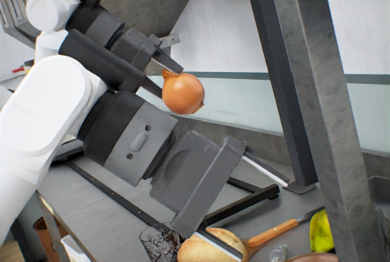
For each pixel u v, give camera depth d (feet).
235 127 5.678
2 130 1.787
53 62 1.830
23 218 11.086
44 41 3.501
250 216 4.186
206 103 6.281
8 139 1.785
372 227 1.896
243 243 3.790
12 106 1.799
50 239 9.264
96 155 1.919
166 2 4.070
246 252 3.432
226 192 4.803
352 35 3.757
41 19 3.240
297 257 3.260
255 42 4.890
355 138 1.824
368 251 1.899
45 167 1.874
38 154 1.802
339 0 3.749
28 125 1.797
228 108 5.828
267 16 4.082
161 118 1.933
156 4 4.033
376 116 3.830
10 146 1.789
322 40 1.729
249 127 5.492
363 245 1.887
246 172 5.150
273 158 5.196
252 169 5.183
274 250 3.379
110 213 5.118
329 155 1.808
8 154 1.812
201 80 6.180
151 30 4.201
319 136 1.821
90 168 6.894
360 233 1.876
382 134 3.841
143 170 1.887
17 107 1.800
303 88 1.804
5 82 10.678
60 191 6.284
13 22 6.995
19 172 1.846
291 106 4.253
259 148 5.374
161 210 4.827
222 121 6.073
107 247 4.383
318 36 1.721
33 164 1.818
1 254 10.355
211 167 1.936
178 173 1.936
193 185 1.937
